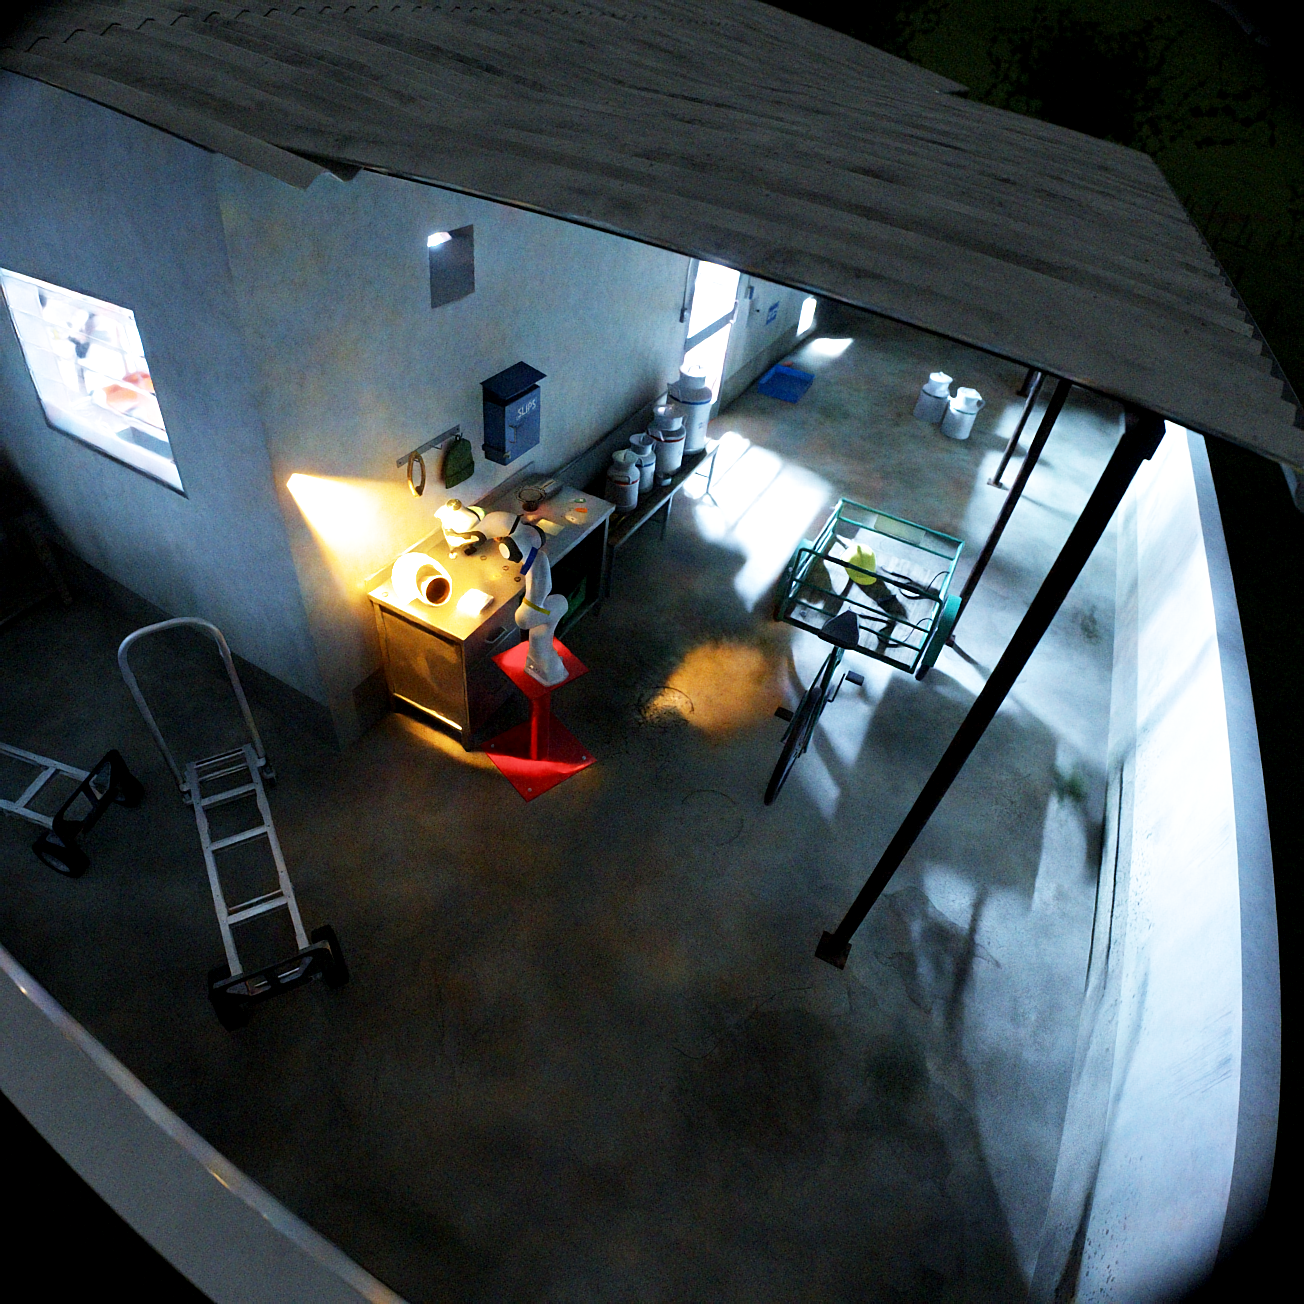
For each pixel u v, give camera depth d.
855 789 4.081
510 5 4.735
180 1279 1.674
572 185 2.032
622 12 5.825
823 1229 2.540
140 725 3.903
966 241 2.122
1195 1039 2.273
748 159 2.594
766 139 2.995
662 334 5.415
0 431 3.958
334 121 2.298
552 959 3.232
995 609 5.415
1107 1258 2.057
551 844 3.651
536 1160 2.643
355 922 3.257
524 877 3.508
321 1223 2.397
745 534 5.808
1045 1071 3.020
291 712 3.951
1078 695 4.816
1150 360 1.609
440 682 3.765
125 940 3.050
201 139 2.058
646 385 5.521
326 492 3.096
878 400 7.949
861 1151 2.753
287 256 2.462
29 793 3.215
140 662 4.232
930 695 4.683
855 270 1.684
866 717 4.489
